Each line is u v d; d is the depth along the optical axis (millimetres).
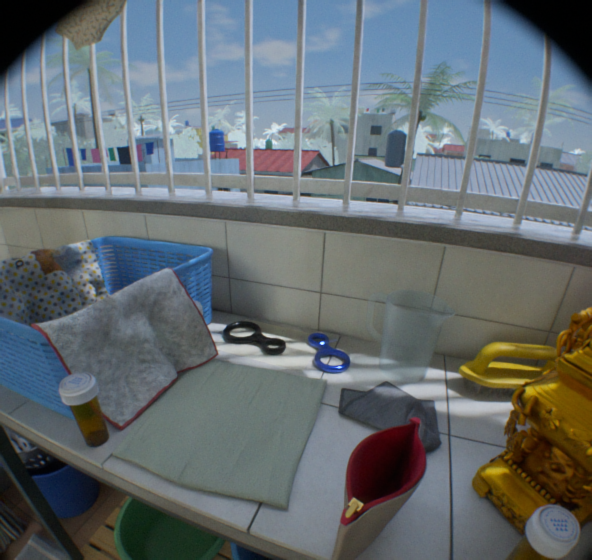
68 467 968
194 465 367
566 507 266
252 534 310
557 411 258
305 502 337
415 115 526
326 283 617
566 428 249
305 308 656
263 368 534
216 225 644
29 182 913
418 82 502
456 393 499
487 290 524
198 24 567
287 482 351
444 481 360
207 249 632
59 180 865
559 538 207
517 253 470
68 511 1047
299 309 662
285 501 331
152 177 763
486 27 429
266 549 313
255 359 566
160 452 381
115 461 371
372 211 567
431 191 580
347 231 546
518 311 520
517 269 494
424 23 458
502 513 316
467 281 529
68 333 354
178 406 453
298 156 621
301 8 504
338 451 398
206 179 706
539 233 480
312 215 553
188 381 499
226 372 524
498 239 470
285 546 300
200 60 598
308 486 354
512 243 466
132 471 360
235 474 359
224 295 711
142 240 680
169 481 352
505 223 536
